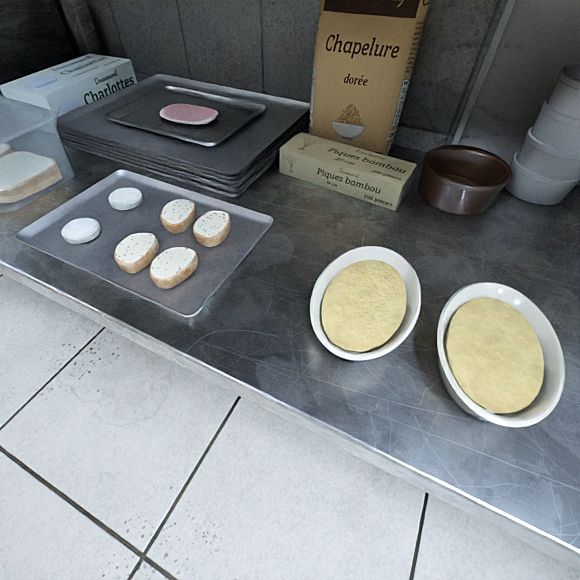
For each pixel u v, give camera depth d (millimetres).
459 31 524
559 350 309
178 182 557
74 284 405
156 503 443
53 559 405
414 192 542
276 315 377
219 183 508
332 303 357
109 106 675
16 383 553
